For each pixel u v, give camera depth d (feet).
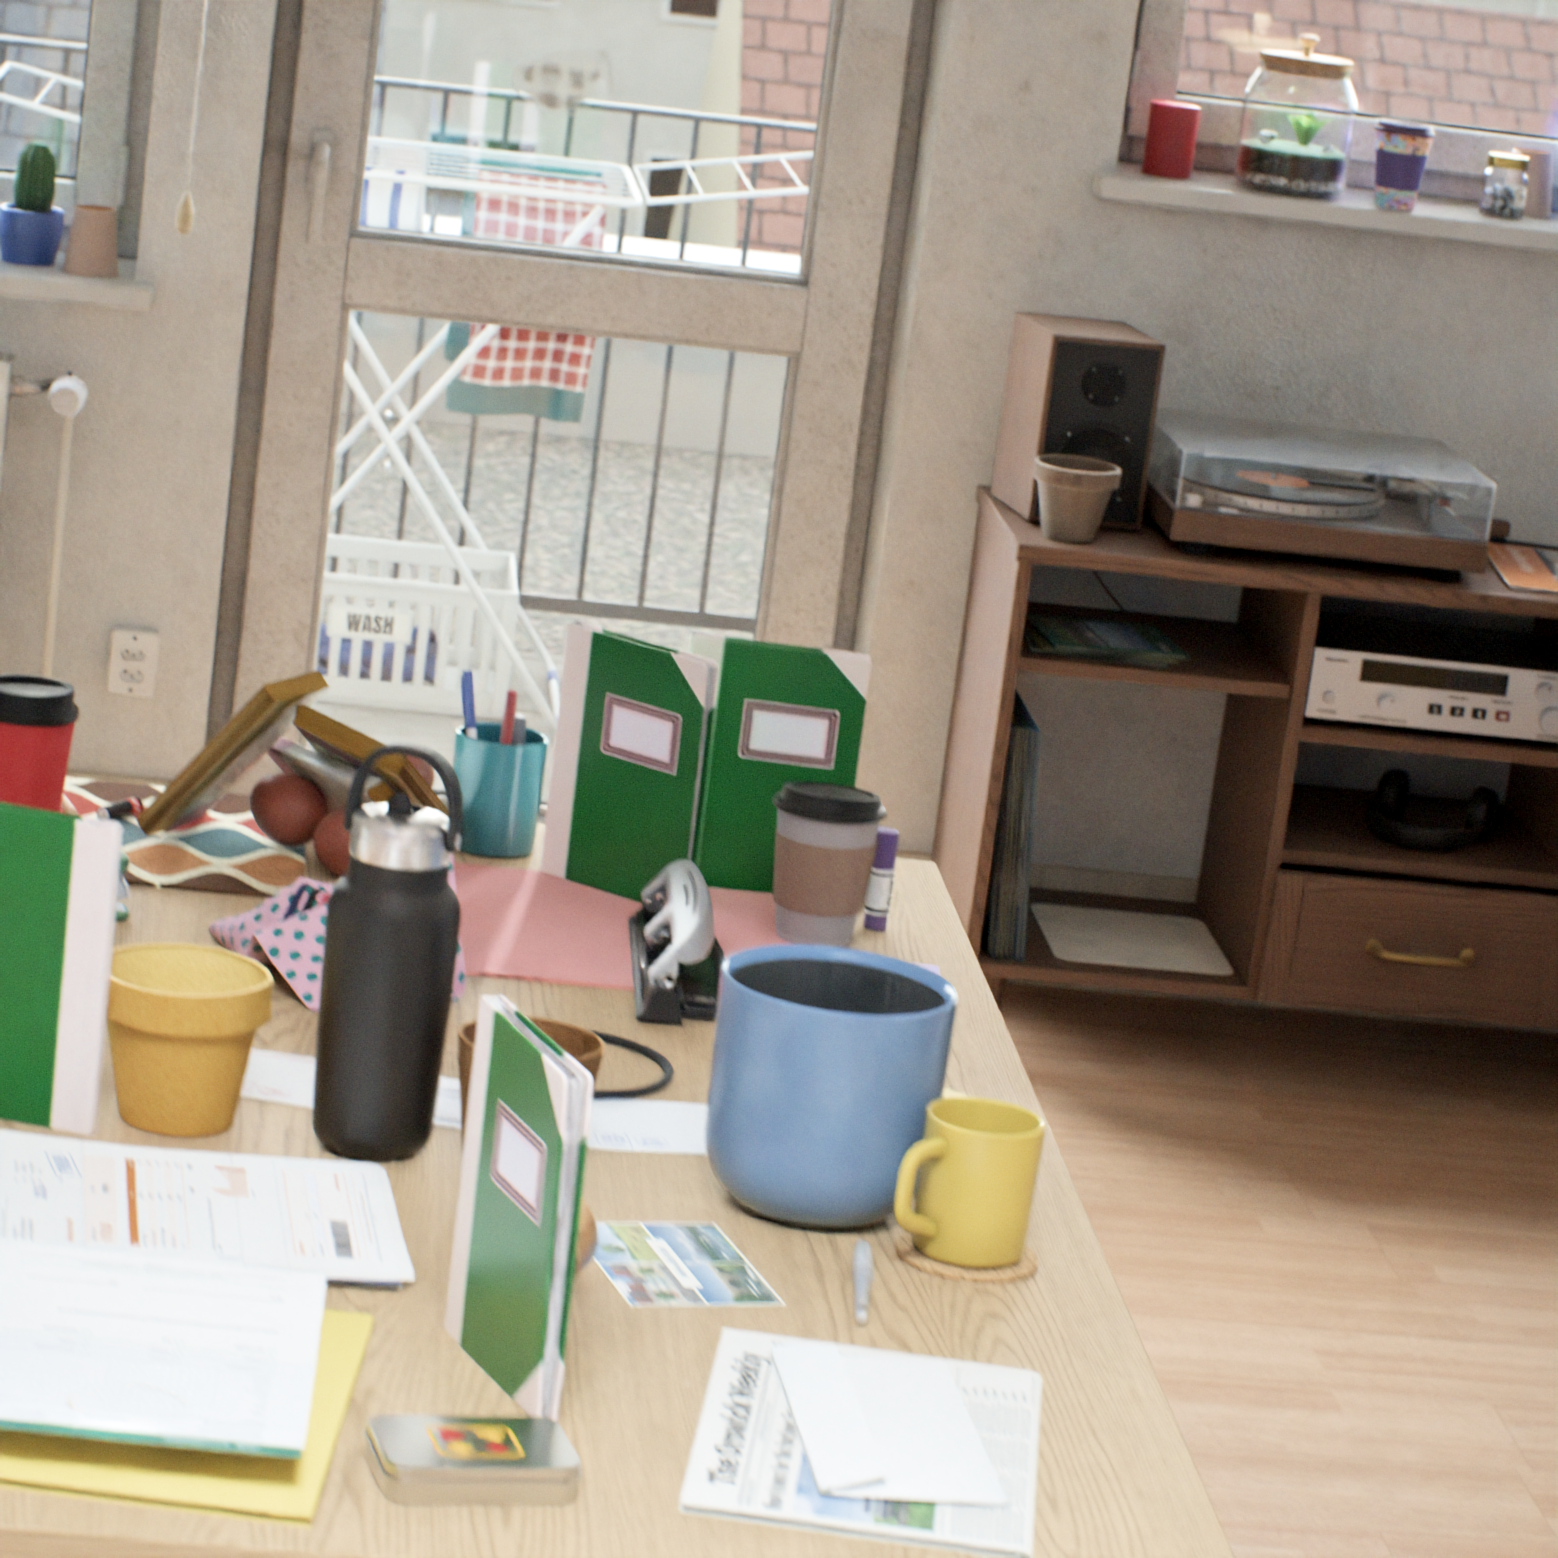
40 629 20.081
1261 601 19.952
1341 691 19.288
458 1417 8.363
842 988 10.137
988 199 19.953
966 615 20.237
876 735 20.524
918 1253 9.745
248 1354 8.670
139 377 19.837
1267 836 19.358
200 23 19.474
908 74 20.407
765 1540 8.169
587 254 20.387
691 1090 10.725
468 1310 8.876
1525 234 19.992
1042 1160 10.530
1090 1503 8.525
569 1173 8.463
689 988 11.465
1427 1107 19.703
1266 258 20.123
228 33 19.495
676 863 11.928
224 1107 9.963
